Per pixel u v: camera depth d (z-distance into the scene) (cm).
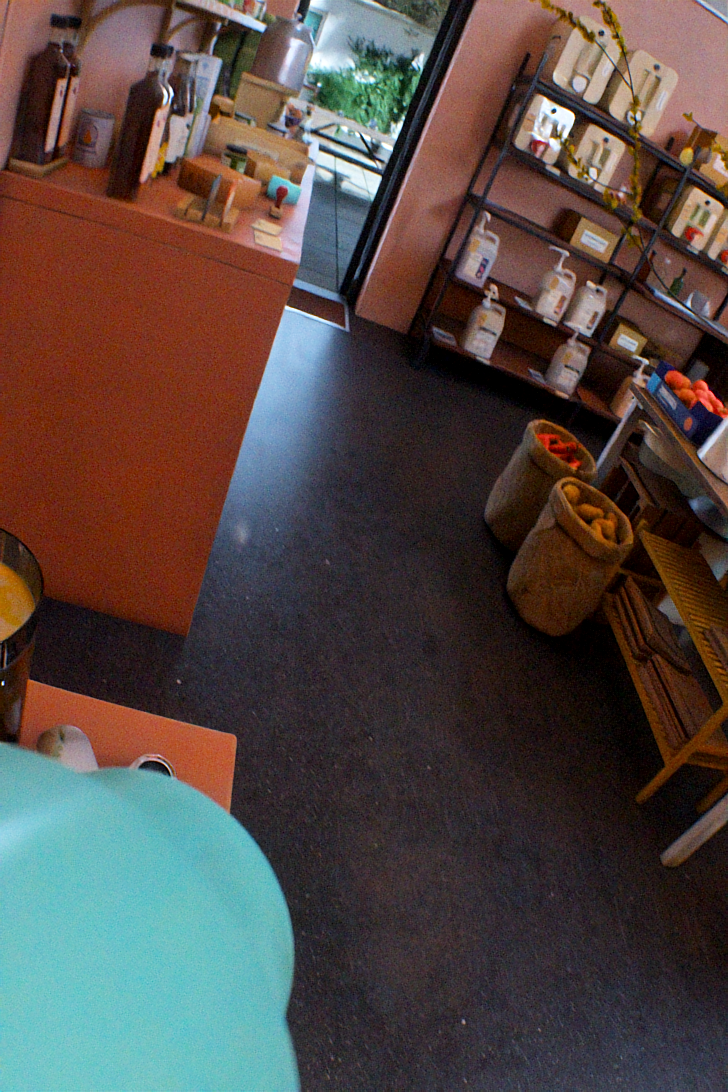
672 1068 129.8
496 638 226.2
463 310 415.4
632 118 192.8
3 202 109.8
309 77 1004.3
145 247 117.5
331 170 844.2
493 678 210.4
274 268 121.5
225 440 142.5
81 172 120.8
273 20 245.4
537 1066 122.3
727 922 168.6
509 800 175.7
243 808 145.3
